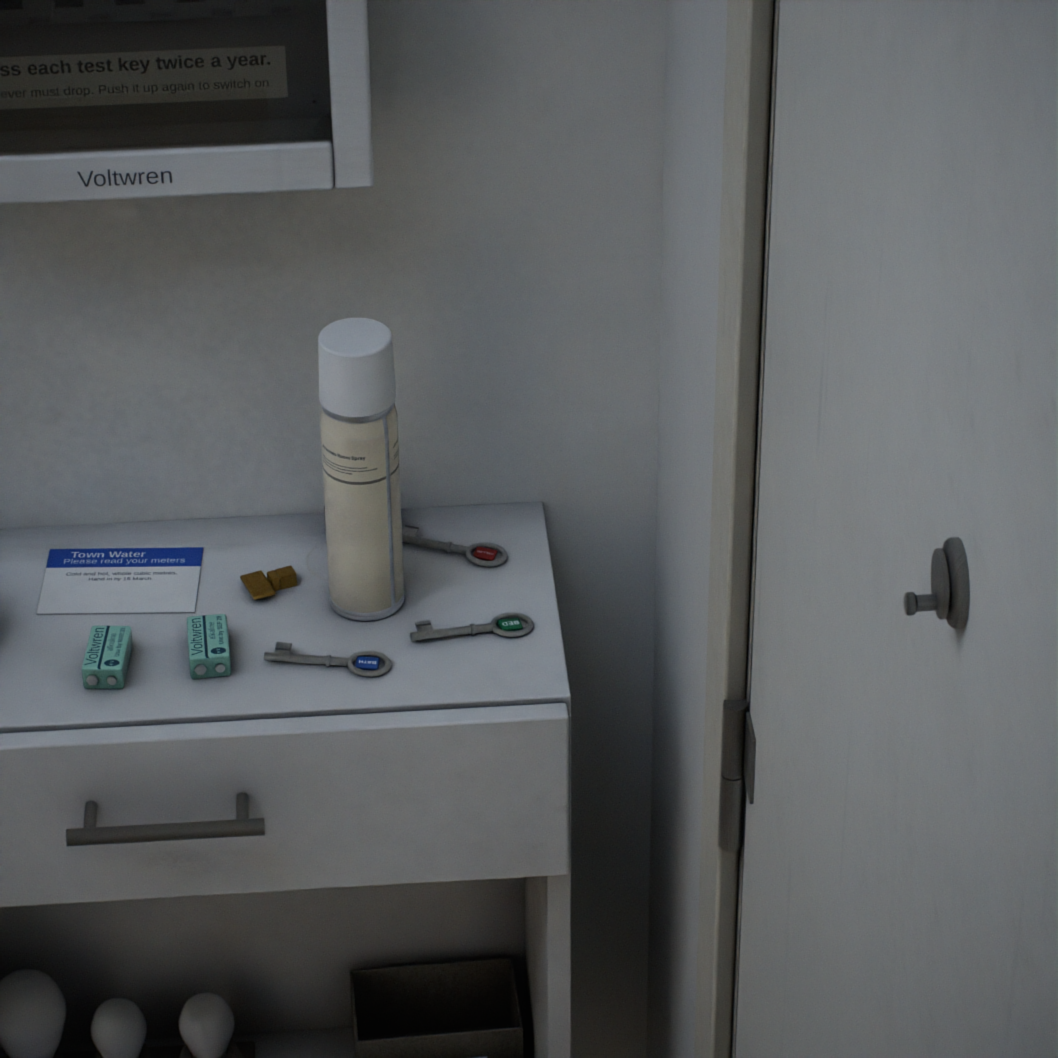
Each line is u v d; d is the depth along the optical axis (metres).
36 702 1.926
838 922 1.394
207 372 2.030
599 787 2.255
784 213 1.453
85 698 1.929
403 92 1.925
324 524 2.086
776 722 1.568
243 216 1.966
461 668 1.951
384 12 1.894
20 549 2.065
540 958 2.132
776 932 1.607
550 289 2.014
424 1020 2.348
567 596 2.155
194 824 1.900
